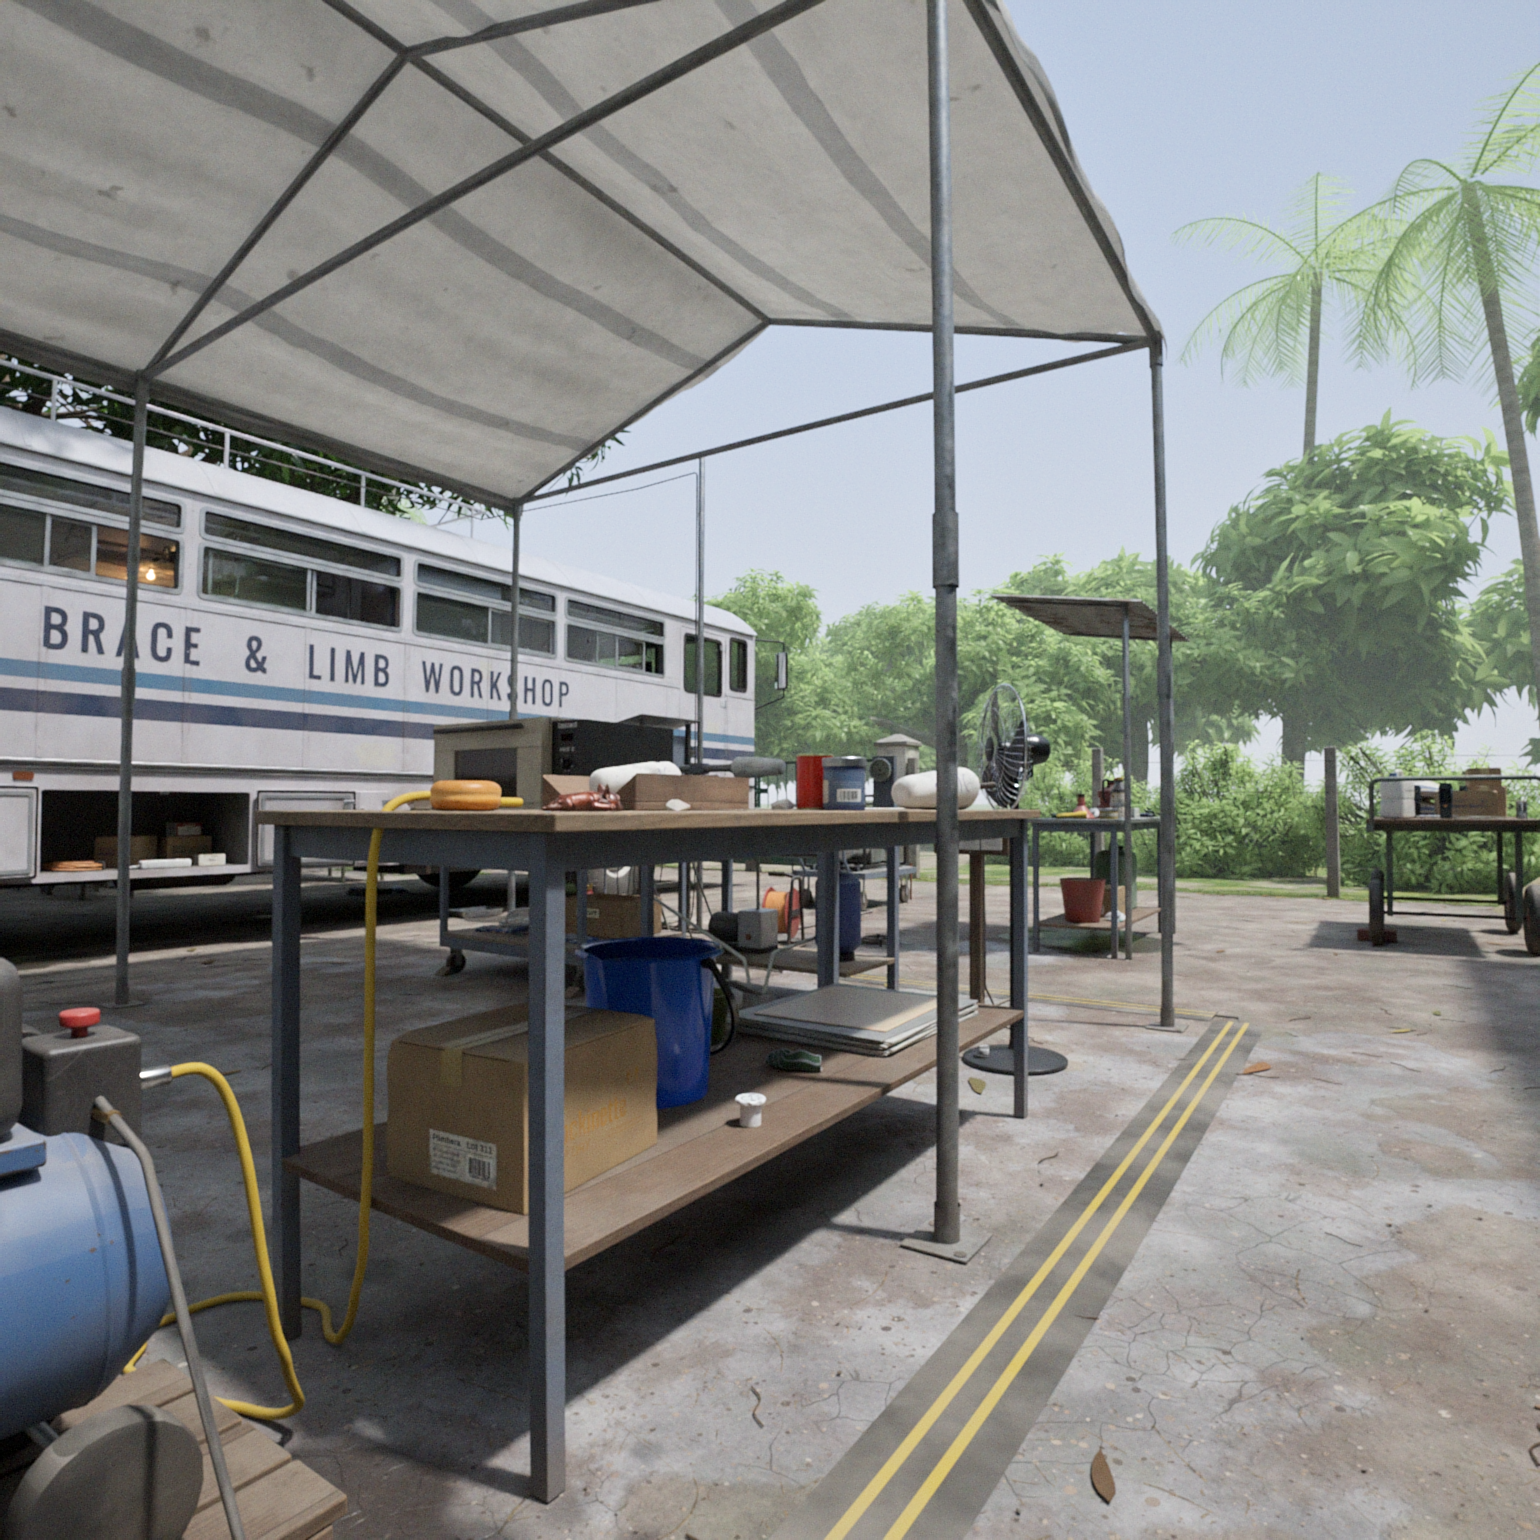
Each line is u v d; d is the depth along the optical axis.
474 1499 1.054
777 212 3.136
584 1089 1.304
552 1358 1.061
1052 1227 1.772
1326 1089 2.628
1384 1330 1.391
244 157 2.995
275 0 2.557
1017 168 2.610
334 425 4.387
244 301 3.569
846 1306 1.499
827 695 20.154
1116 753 19.332
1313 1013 3.612
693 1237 1.745
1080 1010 3.714
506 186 3.372
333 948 5.250
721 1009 2.076
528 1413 1.217
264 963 4.725
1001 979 4.397
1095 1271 1.593
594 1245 1.125
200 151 2.929
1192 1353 1.350
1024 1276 1.580
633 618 10.343
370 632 6.020
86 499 6.134
